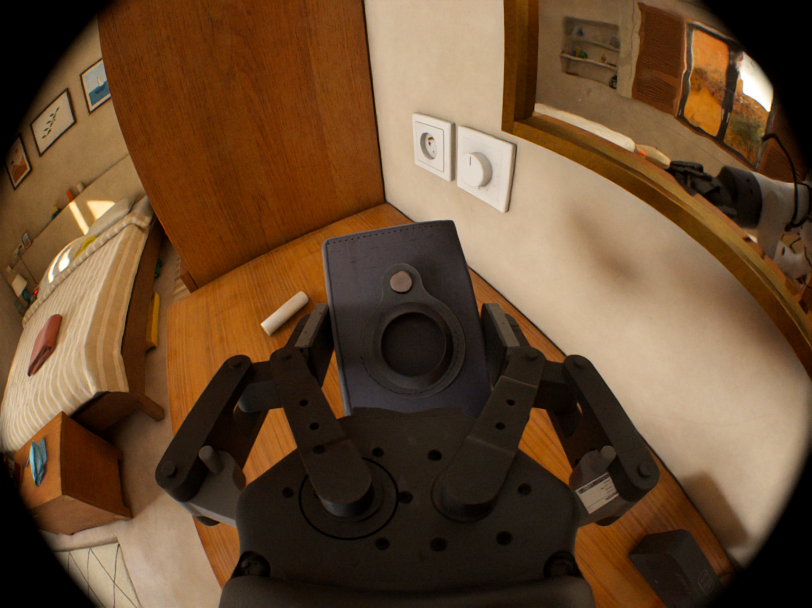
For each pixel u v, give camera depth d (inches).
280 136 14.99
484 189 12.30
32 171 28.03
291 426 2.62
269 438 10.98
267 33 9.80
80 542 16.17
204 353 13.99
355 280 5.31
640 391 9.12
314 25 10.77
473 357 5.07
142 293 50.45
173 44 6.99
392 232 5.49
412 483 2.37
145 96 8.08
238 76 10.87
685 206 4.59
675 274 6.35
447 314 5.14
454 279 5.33
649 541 5.59
